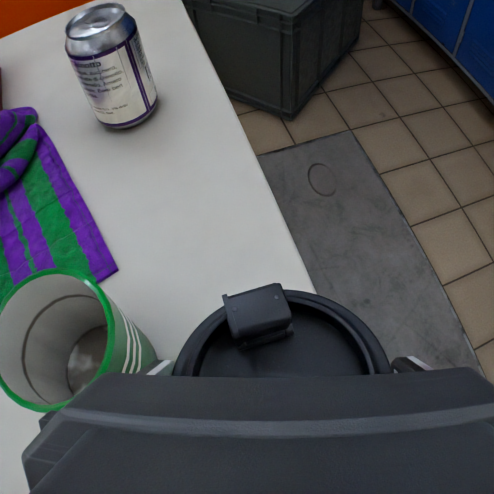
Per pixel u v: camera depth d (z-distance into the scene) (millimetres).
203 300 299
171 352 282
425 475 51
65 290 228
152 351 268
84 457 58
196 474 56
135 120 369
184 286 305
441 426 66
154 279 309
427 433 64
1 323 200
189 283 305
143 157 365
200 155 361
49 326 245
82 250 319
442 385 79
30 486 72
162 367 142
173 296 301
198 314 294
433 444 60
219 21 1144
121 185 352
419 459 56
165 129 380
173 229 328
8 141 351
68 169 366
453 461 53
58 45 475
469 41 1189
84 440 64
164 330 290
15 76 453
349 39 1488
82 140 382
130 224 333
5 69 465
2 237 328
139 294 304
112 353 188
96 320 274
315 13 1083
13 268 314
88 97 343
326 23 1214
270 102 1341
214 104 391
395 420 67
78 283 216
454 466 52
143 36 460
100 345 279
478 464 51
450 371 86
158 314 295
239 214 331
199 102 394
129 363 212
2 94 438
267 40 1113
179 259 315
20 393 186
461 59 1274
